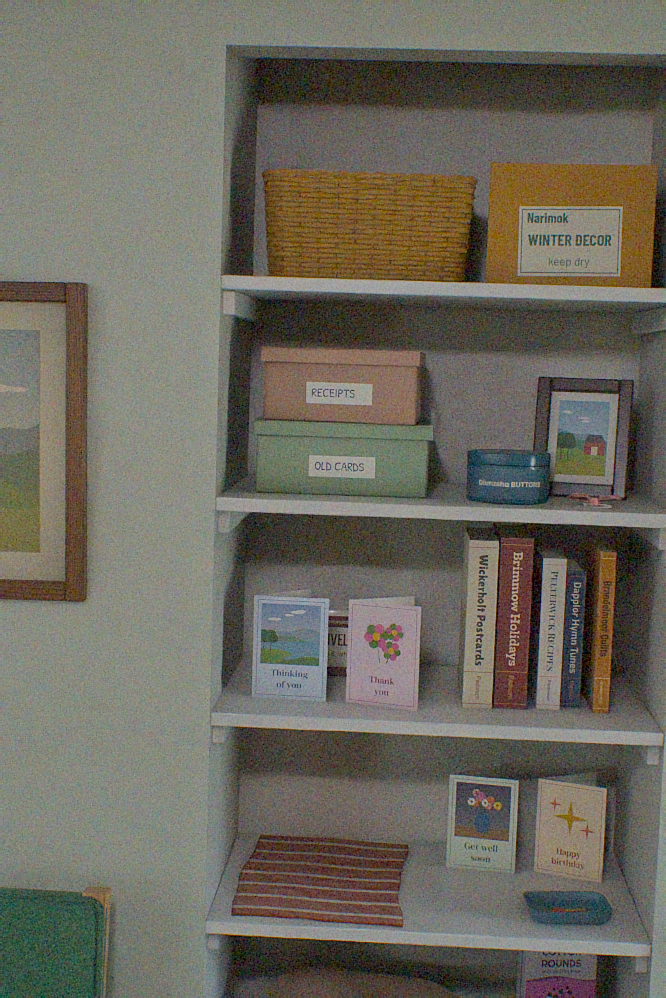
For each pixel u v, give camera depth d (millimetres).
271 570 2439
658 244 2232
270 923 2090
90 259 1998
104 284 2000
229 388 2136
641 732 2029
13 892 1981
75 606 2050
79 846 2086
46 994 1964
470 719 2068
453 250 2047
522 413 2389
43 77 1976
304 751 2469
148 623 2046
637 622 2293
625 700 2220
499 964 2489
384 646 2116
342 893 2210
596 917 2117
